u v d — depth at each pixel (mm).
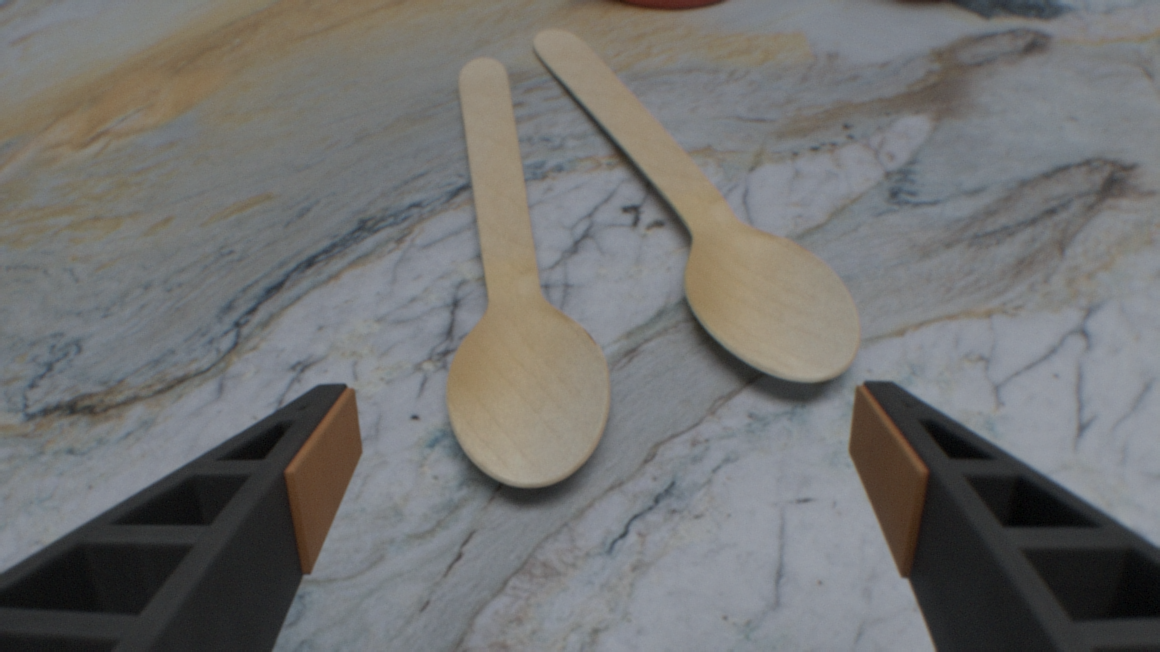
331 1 308
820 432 180
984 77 228
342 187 247
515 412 194
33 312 248
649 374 195
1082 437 167
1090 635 59
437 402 202
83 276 251
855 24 250
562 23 272
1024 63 229
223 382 218
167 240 251
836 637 158
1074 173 204
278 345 220
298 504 99
